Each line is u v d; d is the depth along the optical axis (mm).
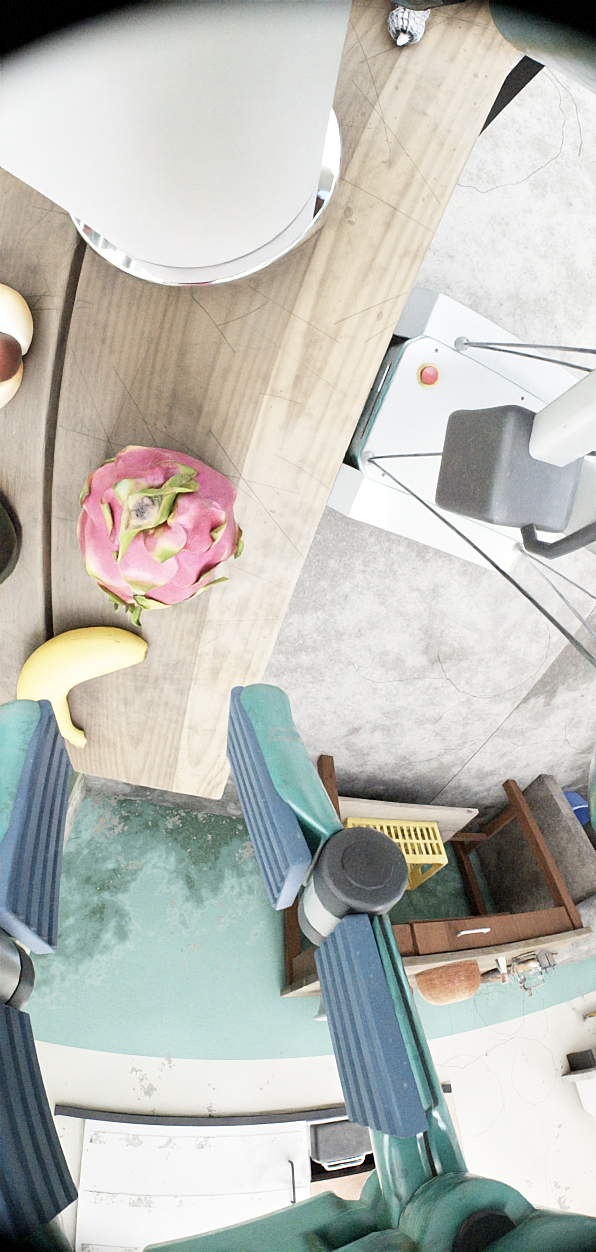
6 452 178
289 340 166
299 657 1265
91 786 1622
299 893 1621
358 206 128
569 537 62
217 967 1251
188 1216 522
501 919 1177
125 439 185
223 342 163
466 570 1122
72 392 167
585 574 1159
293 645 1235
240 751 82
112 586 167
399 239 138
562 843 1604
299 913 67
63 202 70
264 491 211
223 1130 781
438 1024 1275
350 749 1573
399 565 1097
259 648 276
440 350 598
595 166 475
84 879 1325
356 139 108
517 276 661
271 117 52
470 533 887
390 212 130
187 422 185
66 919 1176
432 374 615
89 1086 769
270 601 254
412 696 1418
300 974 1193
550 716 1581
